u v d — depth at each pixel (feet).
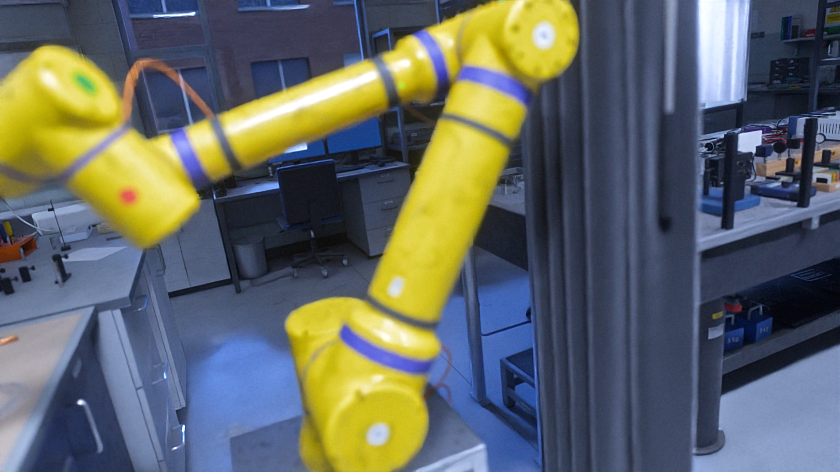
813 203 5.164
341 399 2.435
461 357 8.877
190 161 2.476
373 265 13.890
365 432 2.478
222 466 6.915
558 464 3.923
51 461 3.206
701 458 6.096
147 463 5.276
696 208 2.723
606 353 3.224
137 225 2.060
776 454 6.024
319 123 2.668
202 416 8.076
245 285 13.534
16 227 12.837
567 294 3.355
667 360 2.984
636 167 2.723
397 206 13.971
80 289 5.201
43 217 7.978
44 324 4.398
